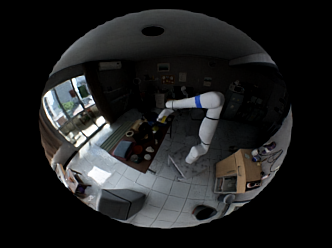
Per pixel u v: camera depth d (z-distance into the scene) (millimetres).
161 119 603
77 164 836
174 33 562
